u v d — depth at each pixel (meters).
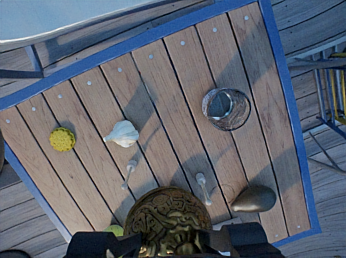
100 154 0.461
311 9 1.067
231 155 0.480
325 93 1.207
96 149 0.457
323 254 1.587
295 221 0.551
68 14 0.390
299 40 1.109
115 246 0.108
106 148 0.461
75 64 0.402
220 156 0.479
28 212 1.337
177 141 0.462
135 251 0.143
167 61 0.411
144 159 0.471
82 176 0.474
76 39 1.049
